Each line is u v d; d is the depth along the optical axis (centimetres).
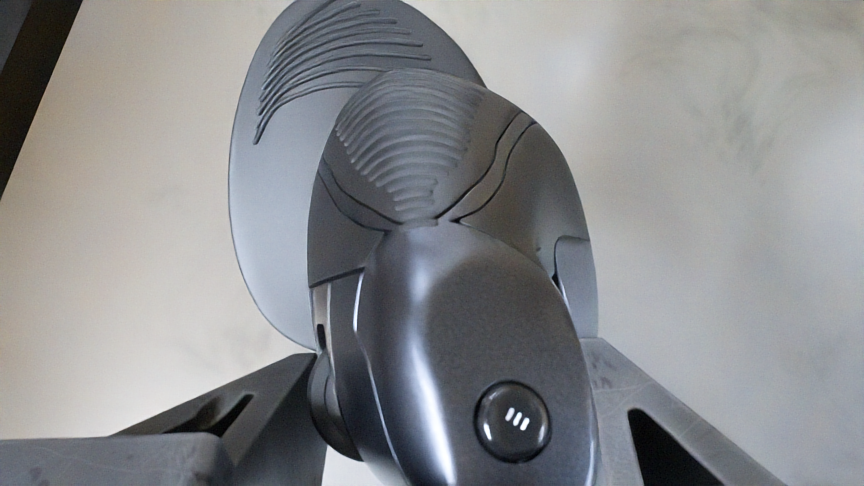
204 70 25.7
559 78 25.8
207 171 24.5
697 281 23.6
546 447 7.8
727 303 23.4
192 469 7.6
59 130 24.9
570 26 26.4
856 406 22.5
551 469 7.8
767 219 24.3
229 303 23.2
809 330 23.2
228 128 25.0
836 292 23.6
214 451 7.9
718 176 24.7
